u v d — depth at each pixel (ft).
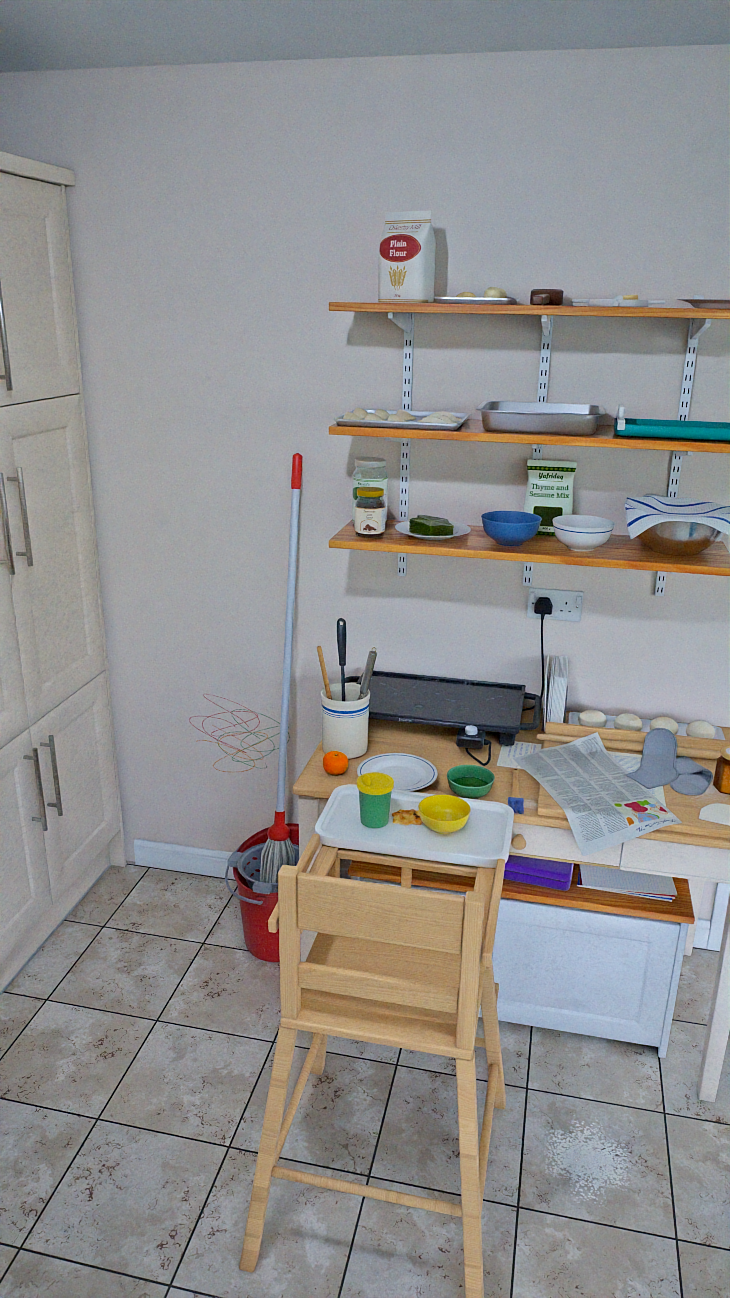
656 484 7.707
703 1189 6.575
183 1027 7.988
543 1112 7.197
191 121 7.515
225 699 9.352
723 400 7.369
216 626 9.085
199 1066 7.580
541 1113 7.187
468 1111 5.444
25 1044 7.769
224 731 9.488
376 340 7.800
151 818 10.085
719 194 6.880
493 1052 6.872
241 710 9.356
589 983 7.673
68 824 8.972
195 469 8.561
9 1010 8.140
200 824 9.967
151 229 7.888
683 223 6.999
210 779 9.733
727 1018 7.007
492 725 7.674
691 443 6.643
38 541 8.004
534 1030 8.019
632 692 8.383
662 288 7.186
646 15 5.945
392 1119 7.115
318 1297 5.814
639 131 6.852
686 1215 6.382
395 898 5.150
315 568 8.642
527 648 8.457
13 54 7.131
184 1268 5.976
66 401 8.200
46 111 7.737
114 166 7.772
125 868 10.222
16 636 7.774
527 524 7.222
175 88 7.454
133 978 8.558
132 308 8.163
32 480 7.827
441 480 8.093
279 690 9.179
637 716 8.452
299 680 9.090
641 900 7.377
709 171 6.843
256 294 7.885
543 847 6.864
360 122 7.245
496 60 6.895
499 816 6.608
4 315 7.230
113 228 7.955
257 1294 5.825
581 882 7.547
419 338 7.718
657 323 7.280
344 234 7.561
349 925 5.286
